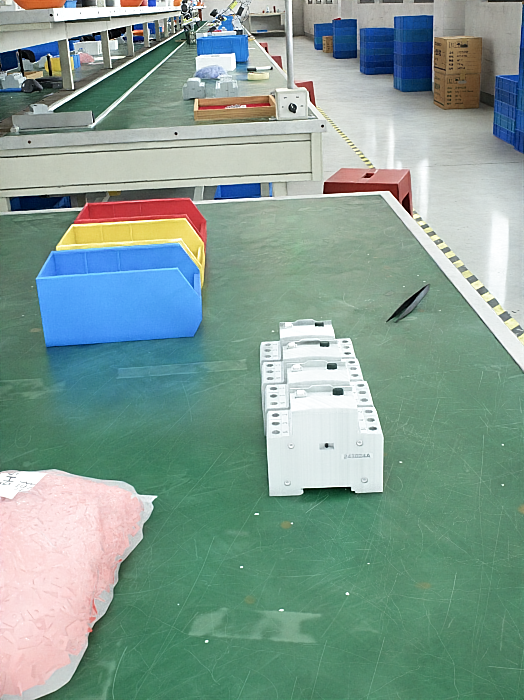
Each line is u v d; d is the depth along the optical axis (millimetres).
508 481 597
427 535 542
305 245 1195
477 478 603
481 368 779
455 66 8278
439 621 467
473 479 602
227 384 772
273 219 1345
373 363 801
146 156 2456
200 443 670
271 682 430
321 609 481
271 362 695
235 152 2462
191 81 3107
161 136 2423
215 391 759
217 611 483
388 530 549
